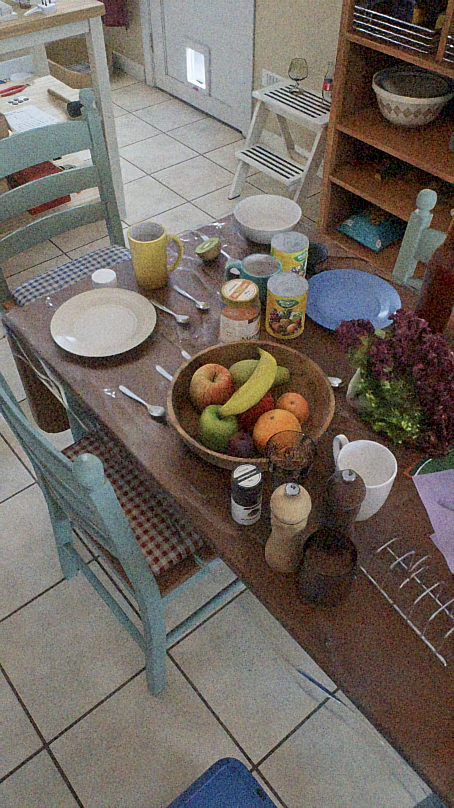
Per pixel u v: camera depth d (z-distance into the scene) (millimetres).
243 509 905
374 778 1389
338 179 2430
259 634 1605
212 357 1113
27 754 1421
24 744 1435
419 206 1324
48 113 2569
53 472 1008
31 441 977
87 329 1240
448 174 2050
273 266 1279
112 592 1681
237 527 948
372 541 932
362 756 1418
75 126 1698
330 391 1036
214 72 3450
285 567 883
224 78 3410
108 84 2482
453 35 1865
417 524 951
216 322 1264
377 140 2211
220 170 3214
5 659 1563
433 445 1008
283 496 797
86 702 1496
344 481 805
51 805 1355
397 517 959
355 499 808
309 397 1089
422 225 1343
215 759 1414
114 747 1431
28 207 1734
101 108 2526
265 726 1460
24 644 1588
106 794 1369
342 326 986
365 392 1023
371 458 944
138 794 1369
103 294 1295
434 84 2285
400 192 2364
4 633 1607
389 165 2437
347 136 2417
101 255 1870
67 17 2219
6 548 1769
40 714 1478
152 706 1489
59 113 2569
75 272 1815
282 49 2978
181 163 3263
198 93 3624
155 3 3541
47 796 1366
